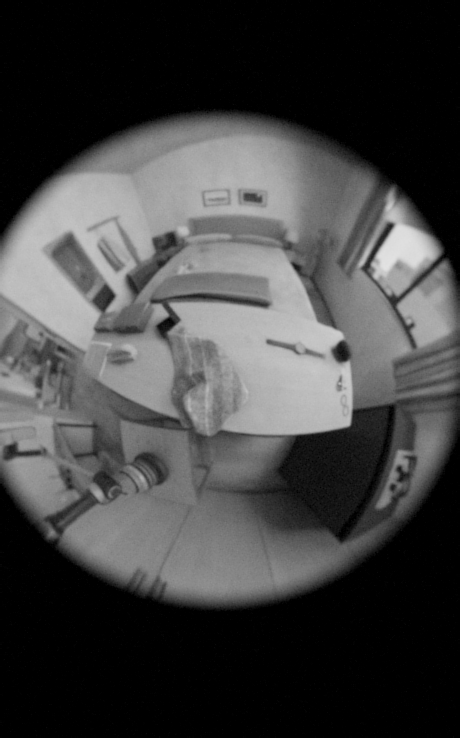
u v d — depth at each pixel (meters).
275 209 0.618
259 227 1.007
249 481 0.712
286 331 0.365
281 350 0.343
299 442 0.715
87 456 0.564
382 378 0.336
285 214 0.641
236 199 0.598
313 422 0.255
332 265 0.868
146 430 0.433
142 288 1.342
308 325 0.370
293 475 0.488
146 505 0.258
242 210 0.786
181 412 0.295
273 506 0.373
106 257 0.687
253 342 0.359
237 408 0.265
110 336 0.438
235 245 1.093
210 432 0.270
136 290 1.567
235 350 0.354
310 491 0.246
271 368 0.327
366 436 0.167
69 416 0.540
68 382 1.263
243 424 0.281
